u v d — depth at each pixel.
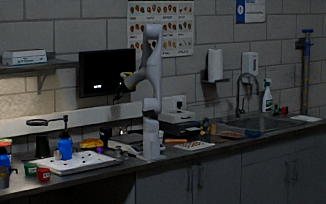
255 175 4.403
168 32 4.602
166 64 4.638
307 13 5.705
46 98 3.997
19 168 3.537
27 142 3.943
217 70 4.814
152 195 3.780
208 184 4.094
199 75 4.874
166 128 4.413
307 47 5.615
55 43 3.994
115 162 3.622
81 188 4.104
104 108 4.244
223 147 4.087
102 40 4.234
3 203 3.117
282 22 5.474
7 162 3.359
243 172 4.313
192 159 3.969
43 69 3.650
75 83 4.129
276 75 5.500
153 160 3.728
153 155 3.745
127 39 4.362
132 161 3.715
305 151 4.772
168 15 4.583
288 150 4.625
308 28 5.738
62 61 3.809
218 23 4.946
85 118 4.150
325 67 5.991
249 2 5.147
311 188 4.889
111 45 4.288
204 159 4.041
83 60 4.046
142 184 3.717
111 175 3.504
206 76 4.910
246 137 4.349
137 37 4.418
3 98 3.794
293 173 4.702
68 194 4.195
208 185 4.095
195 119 4.901
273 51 5.437
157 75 3.713
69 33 4.055
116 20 4.291
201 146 4.049
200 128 4.426
